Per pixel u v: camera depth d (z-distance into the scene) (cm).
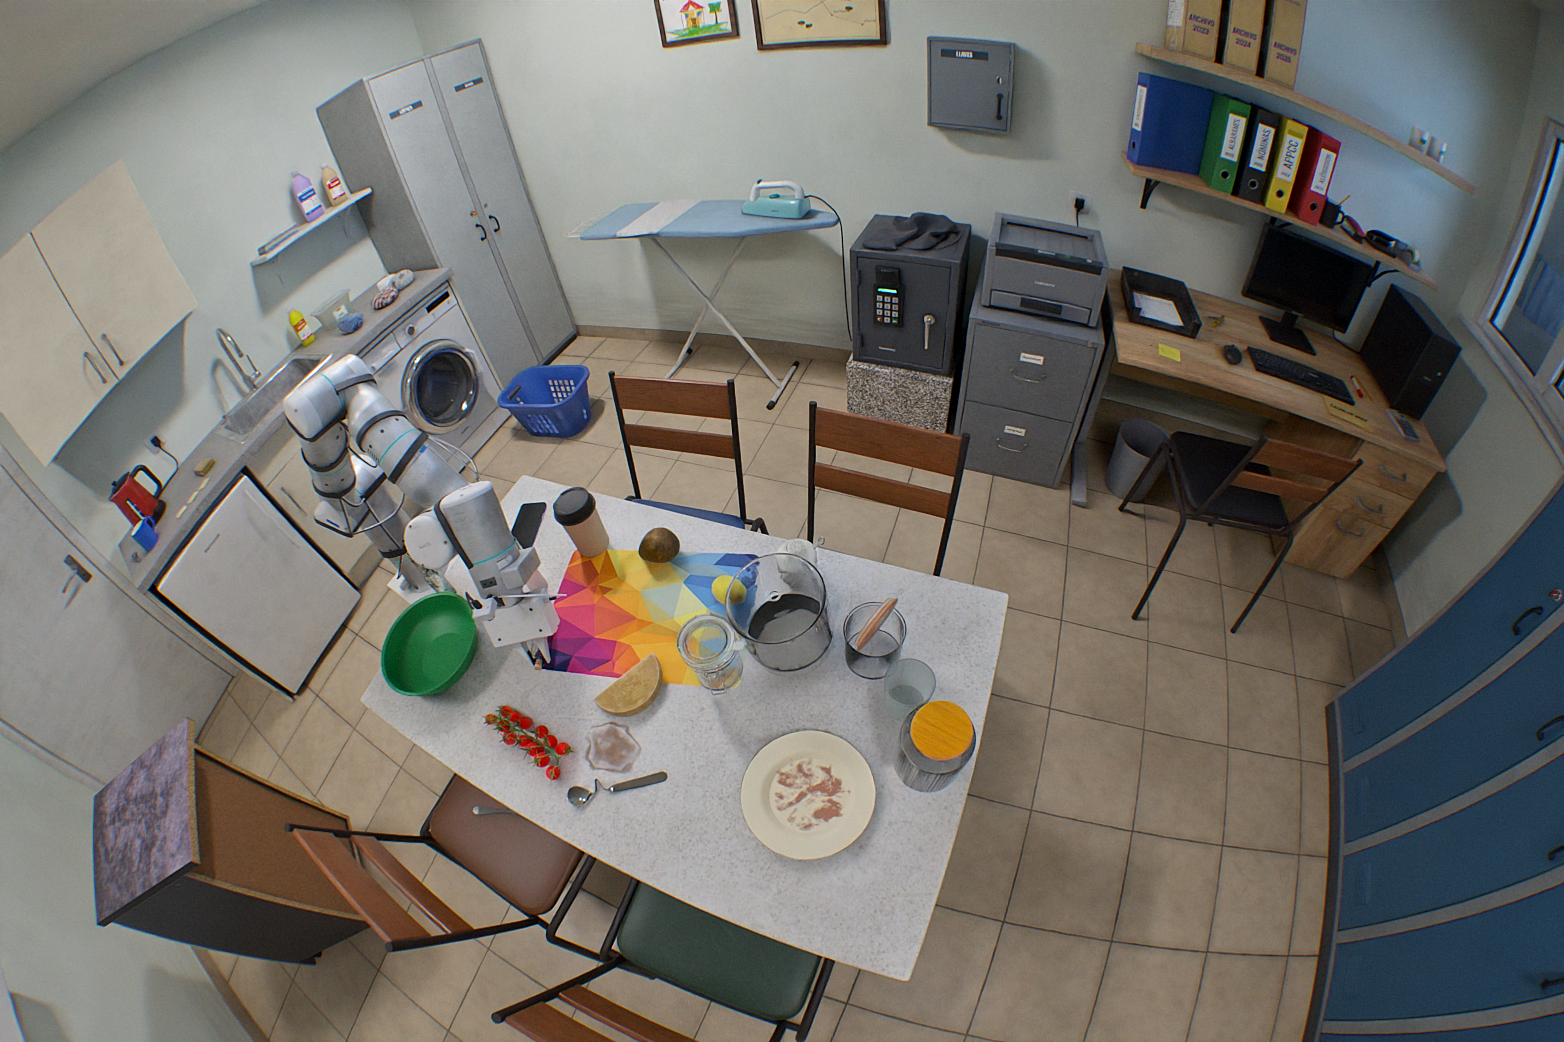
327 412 84.3
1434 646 84.2
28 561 84.8
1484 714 58.4
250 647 156.5
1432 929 47.8
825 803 80.6
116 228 83.3
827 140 190.1
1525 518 72.7
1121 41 117.8
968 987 109.8
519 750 90.7
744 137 199.8
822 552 111.8
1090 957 108.1
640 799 84.0
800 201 187.4
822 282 244.7
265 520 158.0
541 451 259.5
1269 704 140.6
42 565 91.6
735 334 249.0
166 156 101.1
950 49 139.8
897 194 198.6
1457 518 110.0
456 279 229.1
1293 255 127.6
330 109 154.7
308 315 197.7
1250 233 144.6
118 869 56.7
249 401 172.9
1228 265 158.4
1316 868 102.6
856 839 77.0
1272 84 87.6
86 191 65.5
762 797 81.4
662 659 100.2
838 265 234.7
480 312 249.7
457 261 225.9
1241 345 146.6
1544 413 62.8
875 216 203.9
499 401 249.5
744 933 89.8
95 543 116.6
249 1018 91.6
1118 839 127.3
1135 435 199.6
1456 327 106.3
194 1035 62.2
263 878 87.6
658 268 269.9
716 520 155.4
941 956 116.5
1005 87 143.4
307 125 156.5
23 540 82.1
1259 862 110.7
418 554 86.0
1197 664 155.5
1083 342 158.8
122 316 98.0
